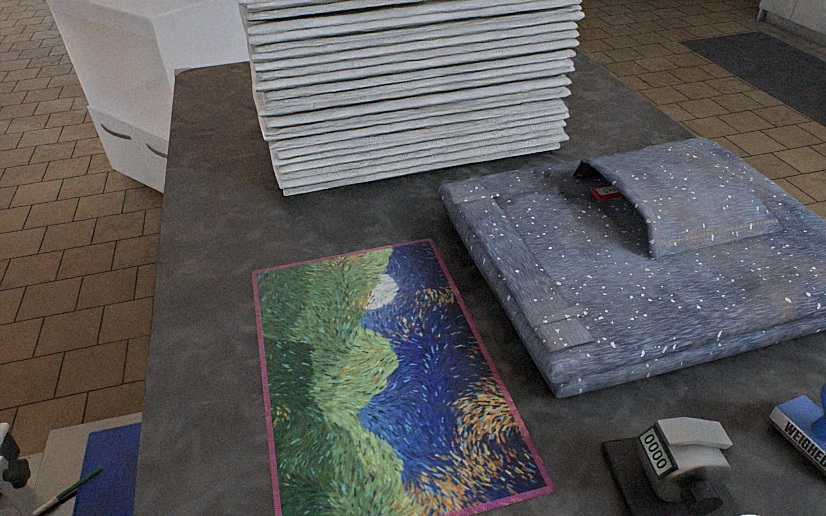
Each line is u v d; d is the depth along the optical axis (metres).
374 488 0.405
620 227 0.550
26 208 2.659
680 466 0.353
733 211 0.523
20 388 1.868
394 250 0.604
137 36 2.646
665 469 0.357
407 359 0.492
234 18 2.217
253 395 0.470
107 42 2.550
